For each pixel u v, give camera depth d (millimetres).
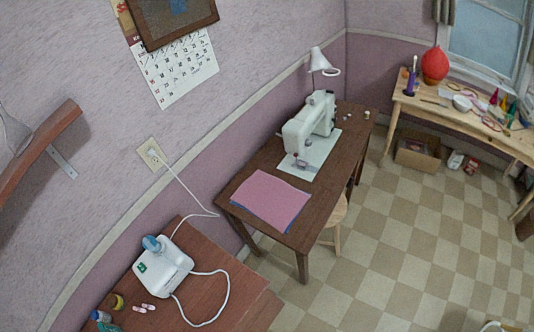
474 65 1108
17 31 166
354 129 1076
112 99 472
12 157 265
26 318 262
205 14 577
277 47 973
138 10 405
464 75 1180
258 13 780
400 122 1966
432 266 1099
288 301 1212
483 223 1126
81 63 362
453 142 1657
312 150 1030
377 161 1827
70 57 330
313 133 1101
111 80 449
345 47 1786
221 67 748
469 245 1075
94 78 408
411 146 1735
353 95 2134
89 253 519
